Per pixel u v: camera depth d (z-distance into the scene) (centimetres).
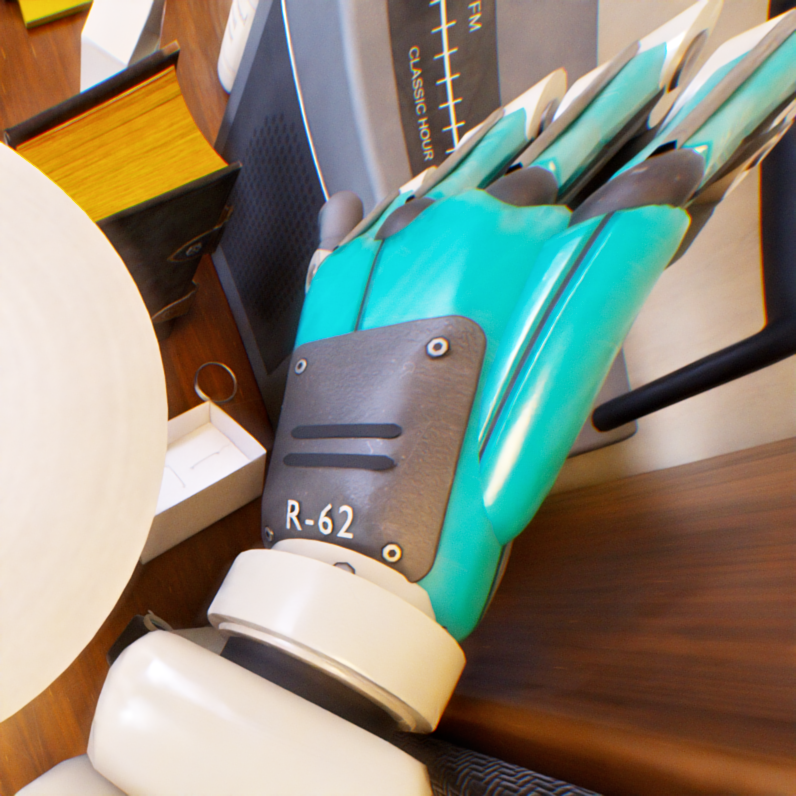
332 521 7.3
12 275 7.9
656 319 22.3
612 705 6.5
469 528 6.4
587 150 6.3
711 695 6.0
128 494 8.2
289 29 18.8
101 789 7.9
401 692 6.2
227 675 6.7
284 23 18.8
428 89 16.9
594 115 6.4
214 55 30.9
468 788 7.6
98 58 20.7
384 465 6.6
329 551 7.2
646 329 22.7
